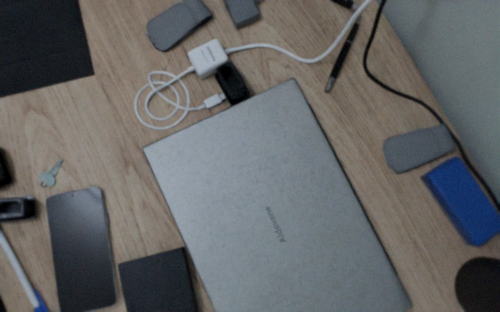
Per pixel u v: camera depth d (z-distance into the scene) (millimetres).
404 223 521
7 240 514
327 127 539
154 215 520
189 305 484
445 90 553
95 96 543
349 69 552
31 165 528
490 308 437
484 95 487
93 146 533
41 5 561
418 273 512
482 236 490
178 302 484
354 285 489
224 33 558
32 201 514
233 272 491
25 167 528
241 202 503
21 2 561
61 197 514
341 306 486
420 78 551
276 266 492
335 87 548
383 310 485
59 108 540
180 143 514
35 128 536
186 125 538
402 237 518
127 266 490
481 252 516
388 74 551
